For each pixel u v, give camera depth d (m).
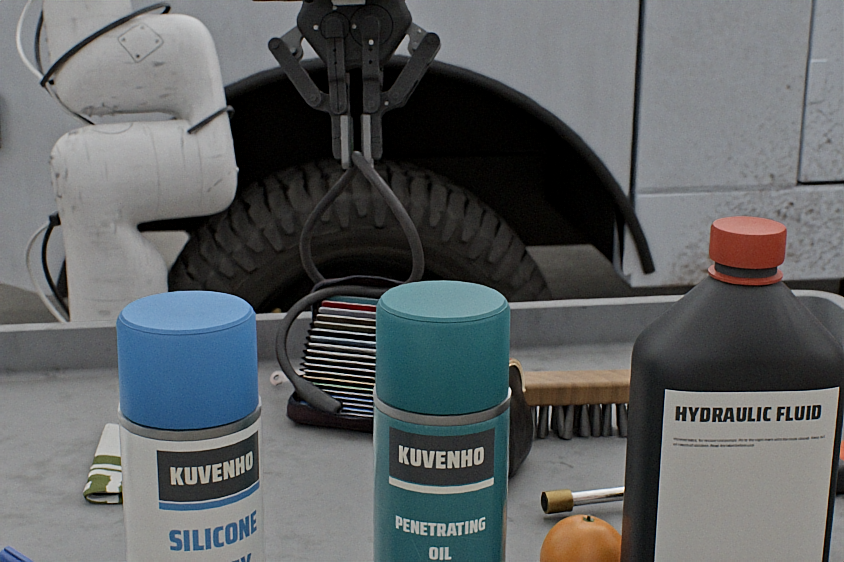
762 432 0.694
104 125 1.358
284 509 0.911
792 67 2.349
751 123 2.365
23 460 0.979
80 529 0.882
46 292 2.248
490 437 0.675
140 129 1.358
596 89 2.303
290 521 0.895
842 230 2.450
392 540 0.691
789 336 0.687
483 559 0.692
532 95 2.288
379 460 0.689
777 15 2.319
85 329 1.125
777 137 2.380
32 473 0.959
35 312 3.820
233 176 1.385
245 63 2.197
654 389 0.695
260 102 2.735
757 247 0.681
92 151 1.328
